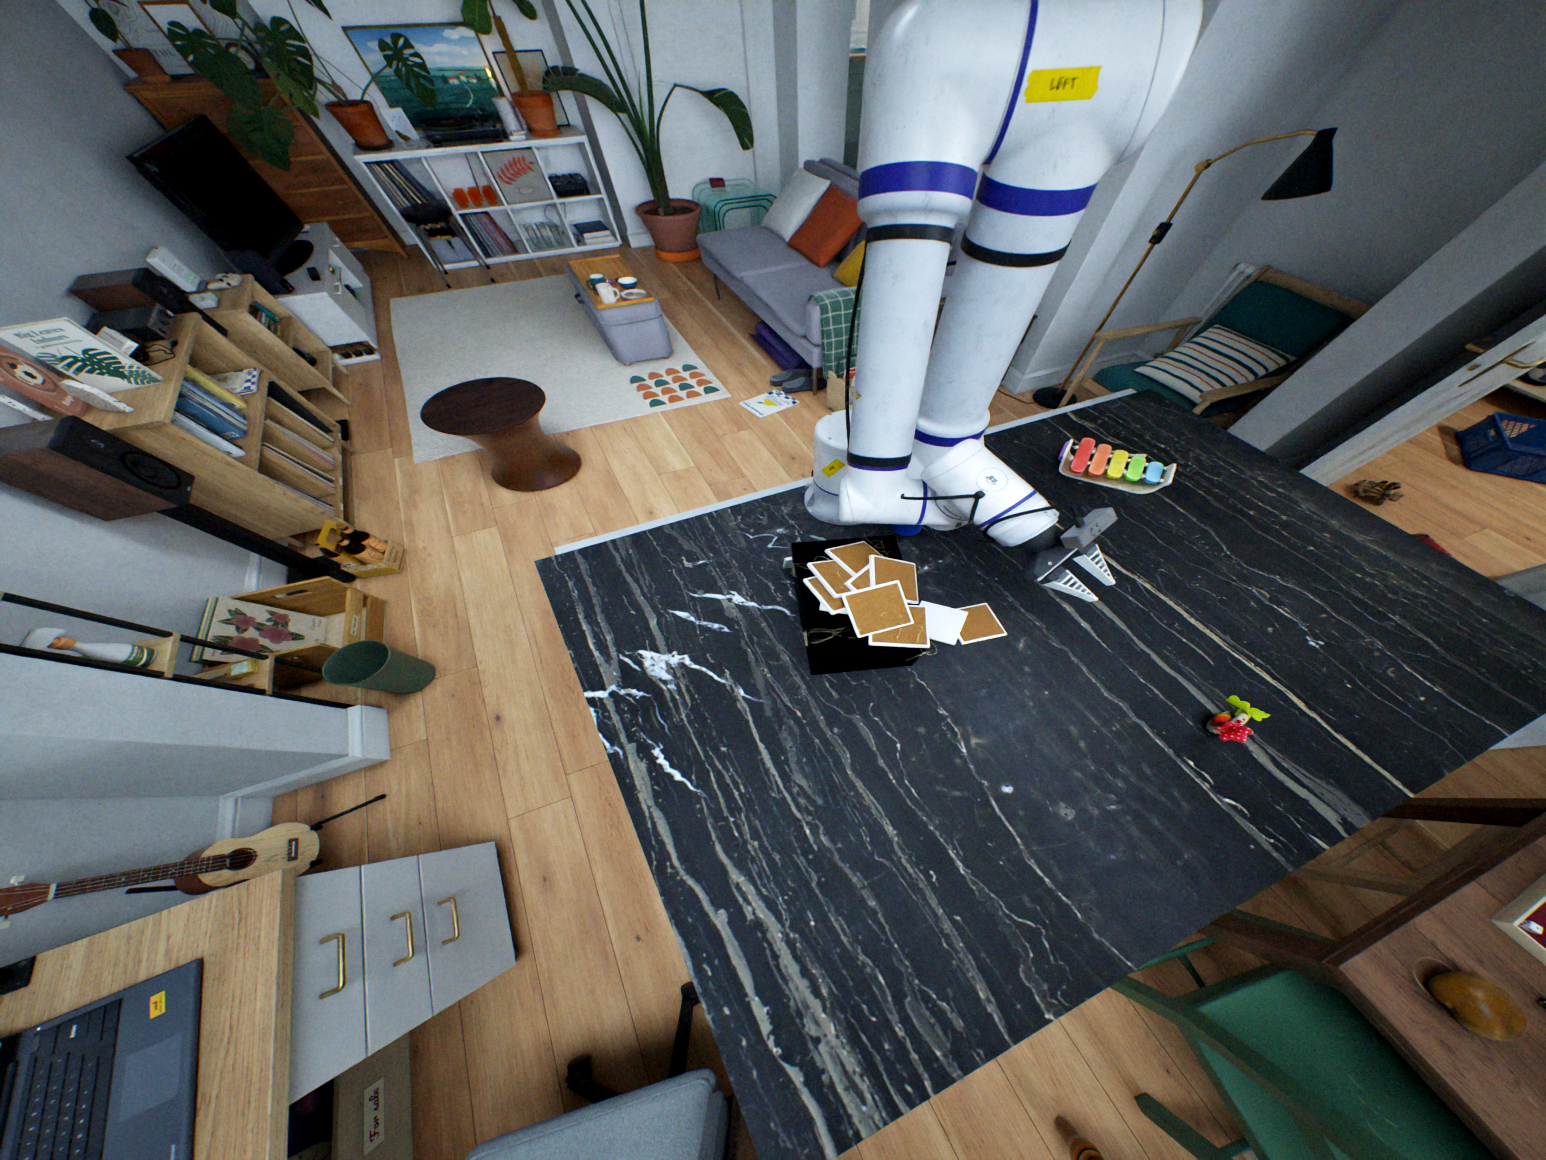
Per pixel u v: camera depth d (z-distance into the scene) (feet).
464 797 4.988
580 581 3.453
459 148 10.265
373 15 9.096
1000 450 4.312
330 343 9.574
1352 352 5.478
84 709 3.124
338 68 9.490
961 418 2.756
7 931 3.098
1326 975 2.524
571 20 9.206
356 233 11.727
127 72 9.285
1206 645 3.180
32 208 5.914
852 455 2.403
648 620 3.268
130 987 2.329
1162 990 4.127
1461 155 5.326
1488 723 2.884
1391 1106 2.760
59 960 2.421
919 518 2.589
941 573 3.512
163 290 6.006
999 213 1.791
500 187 11.080
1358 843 4.786
